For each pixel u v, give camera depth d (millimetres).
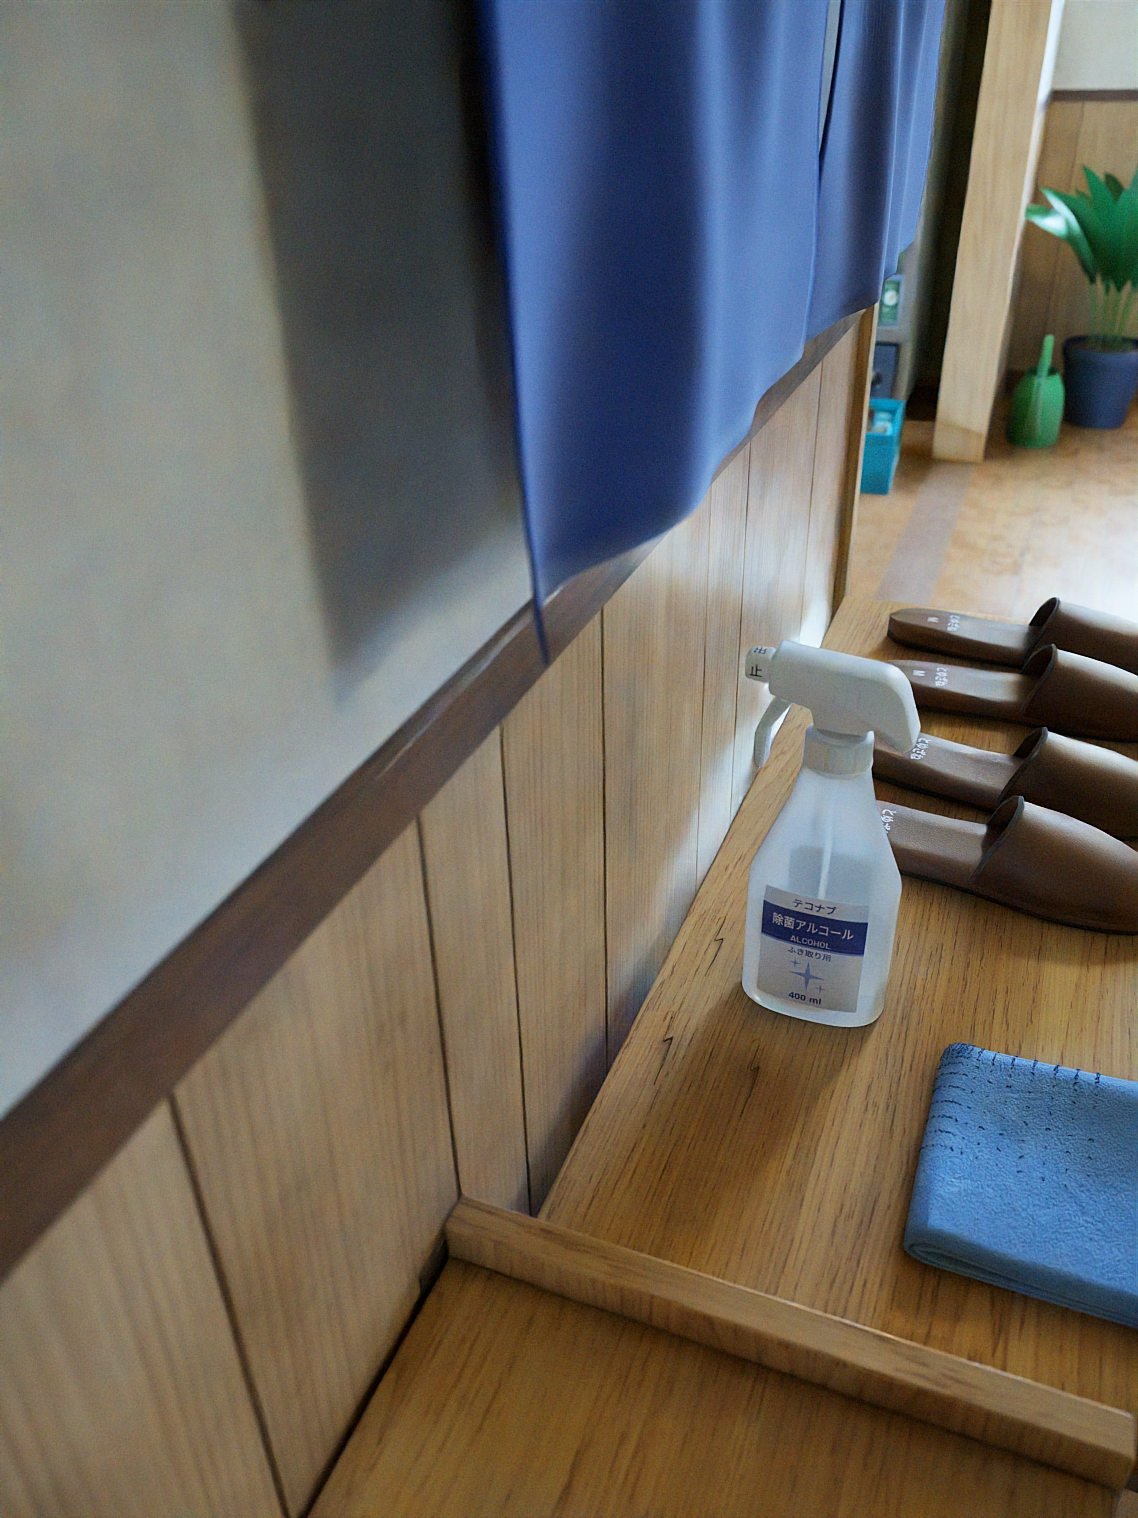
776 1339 510
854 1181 649
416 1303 555
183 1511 394
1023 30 2988
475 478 462
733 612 912
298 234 333
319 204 339
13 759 270
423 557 434
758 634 1013
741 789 1062
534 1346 530
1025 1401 484
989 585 2781
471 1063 566
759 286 565
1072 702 1025
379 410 388
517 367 331
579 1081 743
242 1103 384
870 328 1216
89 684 288
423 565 435
